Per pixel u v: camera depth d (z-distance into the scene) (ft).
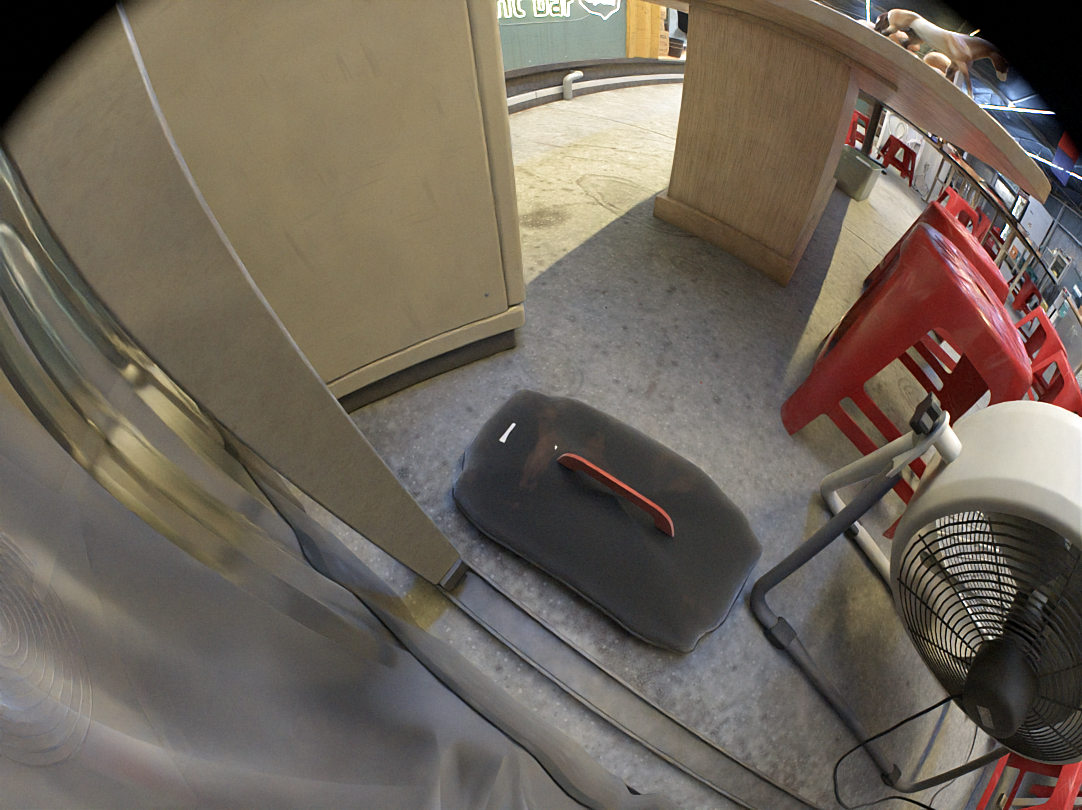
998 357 0.683
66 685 0.927
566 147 3.388
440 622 1.941
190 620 1.972
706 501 1.710
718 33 0.866
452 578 1.750
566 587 1.966
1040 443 0.349
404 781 1.696
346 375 1.991
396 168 1.077
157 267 0.249
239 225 0.955
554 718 1.780
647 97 4.423
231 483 2.243
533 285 2.572
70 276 5.644
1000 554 0.545
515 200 1.418
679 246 2.698
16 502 1.021
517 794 1.667
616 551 1.664
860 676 1.695
